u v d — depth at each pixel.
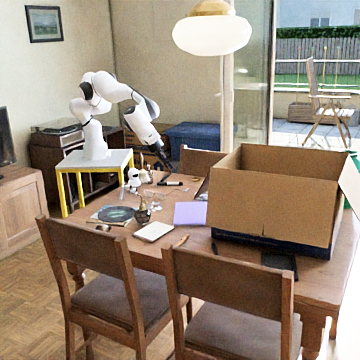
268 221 1.414
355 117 6.382
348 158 1.560
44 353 2.084
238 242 1.558
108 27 4.327
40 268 2.858
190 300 1.865
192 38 1.439
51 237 1.585
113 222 1.758
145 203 1.959
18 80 3.425
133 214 1.823
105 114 4.485
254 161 1.788
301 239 1.365
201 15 1.454
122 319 1.621
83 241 1.481
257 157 1.775
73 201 3.602
